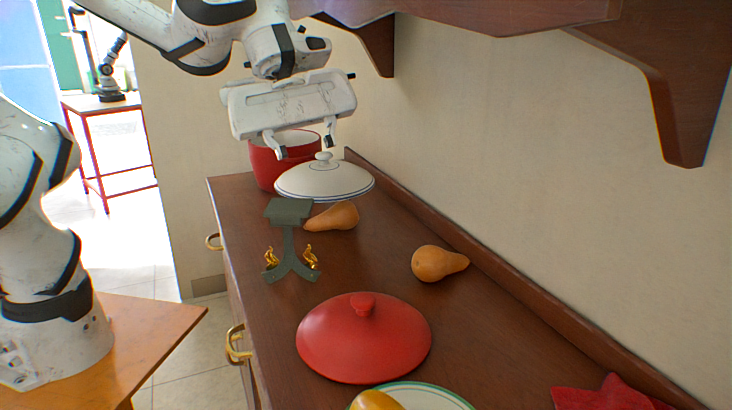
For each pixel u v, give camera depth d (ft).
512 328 2.320
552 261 2.332
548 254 2.351
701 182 1.595
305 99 2.337
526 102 2.323
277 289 2.664
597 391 1.920
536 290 2.384
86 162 14.169
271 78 2.463
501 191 2.623
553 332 2.289
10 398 2.332
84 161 14.264
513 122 2.436
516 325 2.341
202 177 6.834
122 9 2.332
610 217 1.965
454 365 2.086
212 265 7.397
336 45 4.771
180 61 2.465
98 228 9.879
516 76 2.360
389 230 3.351
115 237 9.479
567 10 1.010
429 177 3.380
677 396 1.739
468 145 2.853
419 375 2.031
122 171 12.110
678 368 1.787
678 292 1.737
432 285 2.685
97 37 25.362
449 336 2.269
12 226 2.069
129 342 2.710
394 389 1.881
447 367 2.074
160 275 8.104
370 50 3.492
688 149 1.514
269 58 2.279
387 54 3.556
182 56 2.401
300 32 2.451
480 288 2.651
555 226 2.273
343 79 2.400
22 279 2.248
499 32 1.224
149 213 10.575
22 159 2.096
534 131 2.303
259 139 4.283
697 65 1.386
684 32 1.316
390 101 3.787
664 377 1.811
